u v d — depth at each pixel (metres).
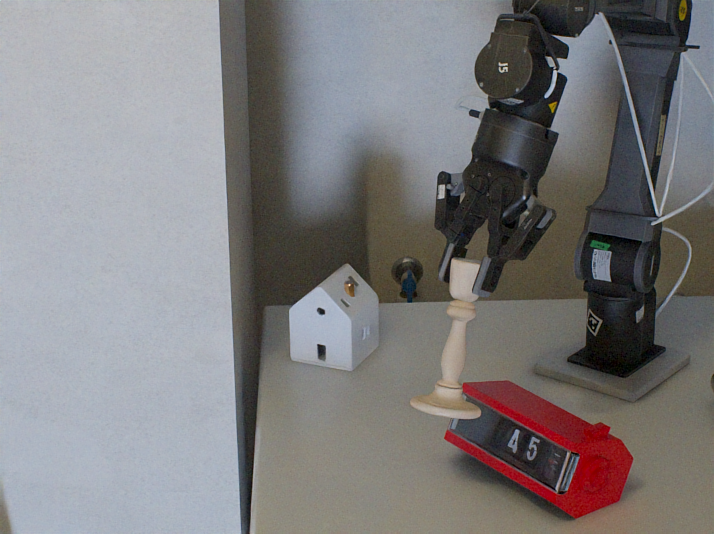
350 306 2.053
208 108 1.842
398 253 2.595
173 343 1.939
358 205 2.566
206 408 1.970
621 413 1.952
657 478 1.814
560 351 2.076
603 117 2.526
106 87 1.830
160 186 1.872
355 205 2.566
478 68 1.656
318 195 2.559
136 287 1.914
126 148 1.855
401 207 2.569
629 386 1.987
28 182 1.866
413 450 1.878
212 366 1.951
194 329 1.934
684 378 2.032
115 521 2.020
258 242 2.583
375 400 1.990
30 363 1.944
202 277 1.911
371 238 2.585
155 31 1.810
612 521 1.735
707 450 1.869
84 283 1.910
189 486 2.005
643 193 1.981
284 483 1.815
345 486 1.807
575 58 2.493
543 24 1.698
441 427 1.926
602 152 2.546
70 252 1.897
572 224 2.586
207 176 1.869
